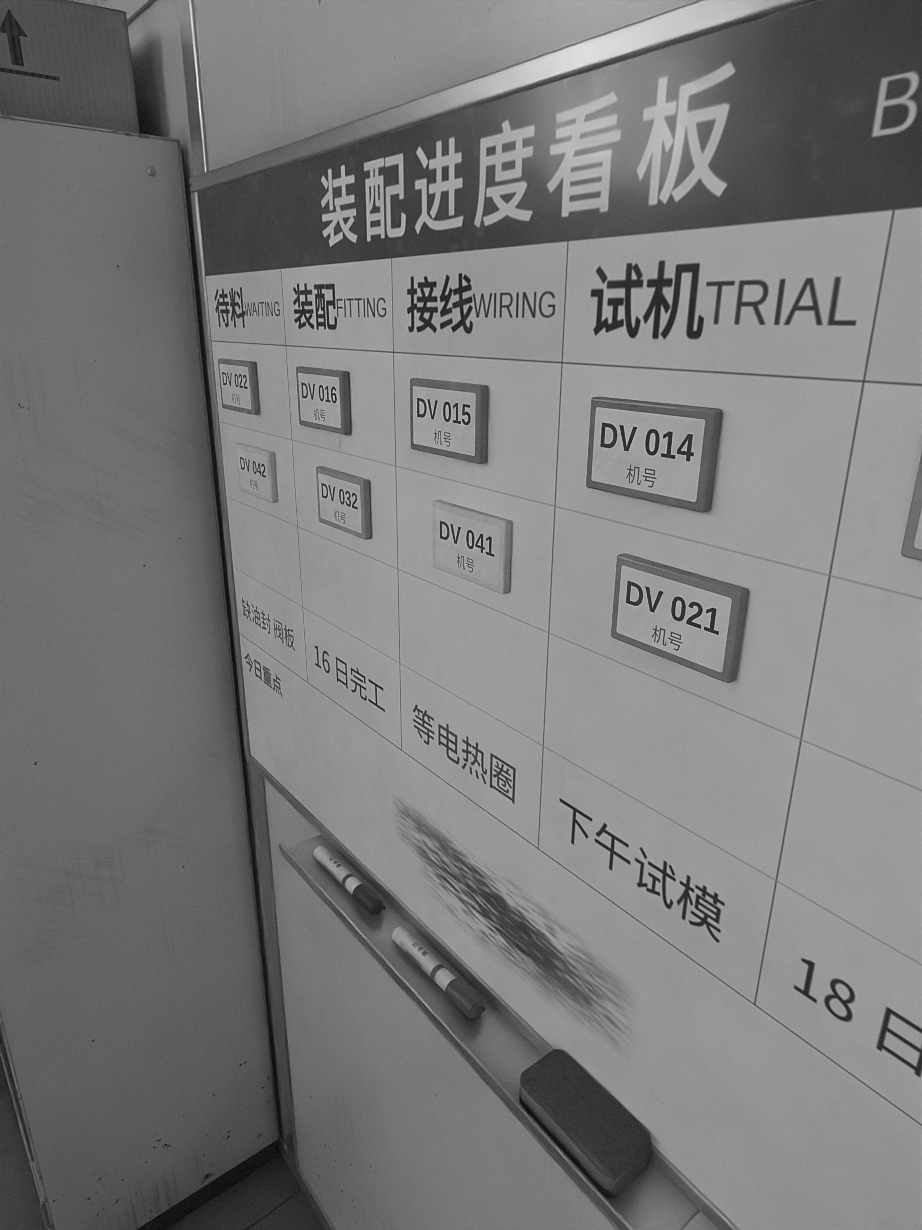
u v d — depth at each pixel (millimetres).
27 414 968
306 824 1152
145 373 1038
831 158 383
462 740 744
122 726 1151
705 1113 589
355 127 674
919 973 433
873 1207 489
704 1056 577
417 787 830
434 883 844
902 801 421
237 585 1116
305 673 995
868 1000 462
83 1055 1262
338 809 1001
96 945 1223
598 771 604
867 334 387
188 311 1049
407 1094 1065
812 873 474
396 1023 1046
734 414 452
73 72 949
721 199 431
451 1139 987
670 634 510
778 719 470
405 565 759
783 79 393
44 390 972
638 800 577
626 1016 638
